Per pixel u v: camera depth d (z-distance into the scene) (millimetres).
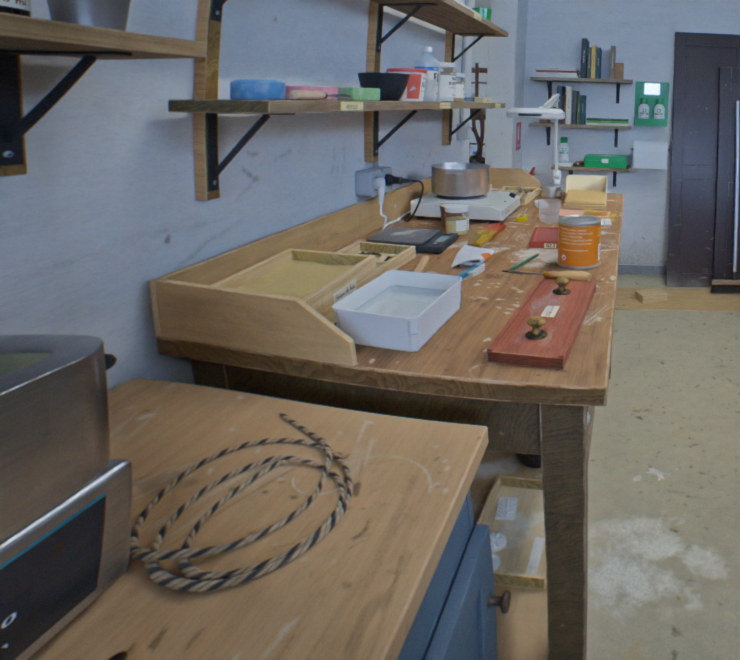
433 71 1553
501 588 908
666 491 1471
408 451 548
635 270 3753
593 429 1821
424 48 1553
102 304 591
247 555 375
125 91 622
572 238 1178
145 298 657
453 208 1411
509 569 957
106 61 589
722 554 1193
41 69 516
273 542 388
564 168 3443
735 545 1226
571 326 820
